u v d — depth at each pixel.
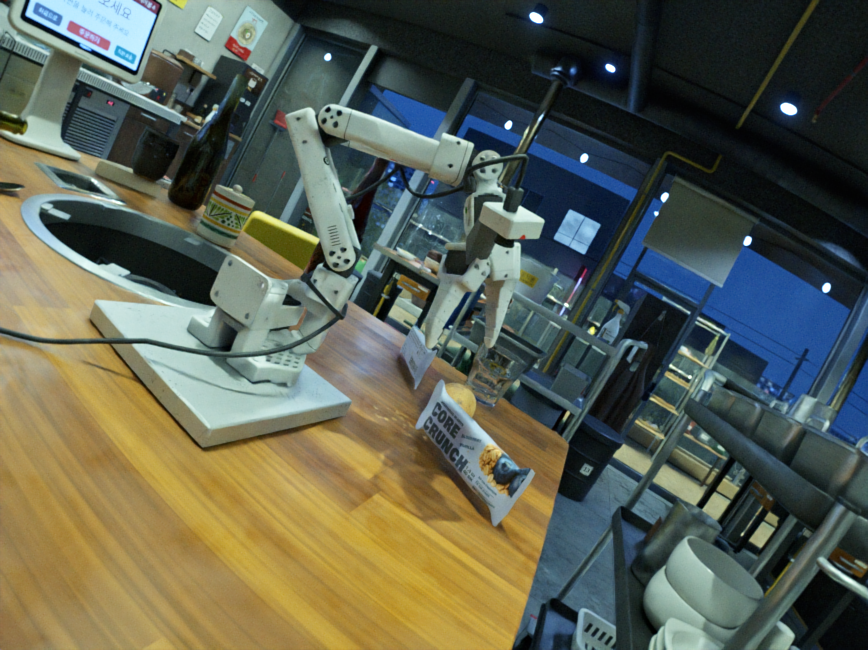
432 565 0.296
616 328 2.451
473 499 0.416
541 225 0.350
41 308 0.317
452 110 4.220
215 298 0.366
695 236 3.514
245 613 0.191
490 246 0.390
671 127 3.170
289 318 0.413
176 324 0.388
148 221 0.725
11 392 0.224
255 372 0.365
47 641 0.128
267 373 0.379
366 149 0.419
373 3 4.300
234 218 0.791
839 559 1.778
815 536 0.372
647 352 2.818
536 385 2.240
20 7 0.601
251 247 0.939
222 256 0.776
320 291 0.400
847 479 0.404
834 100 2.086
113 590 0.163
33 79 2.518
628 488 3.393
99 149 3.226
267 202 6.225
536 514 0.450
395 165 0.428
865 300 3.010
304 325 0.428
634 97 3.031
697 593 0.625
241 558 0.221
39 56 1.528
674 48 2.617
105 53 0.768
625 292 3.786
